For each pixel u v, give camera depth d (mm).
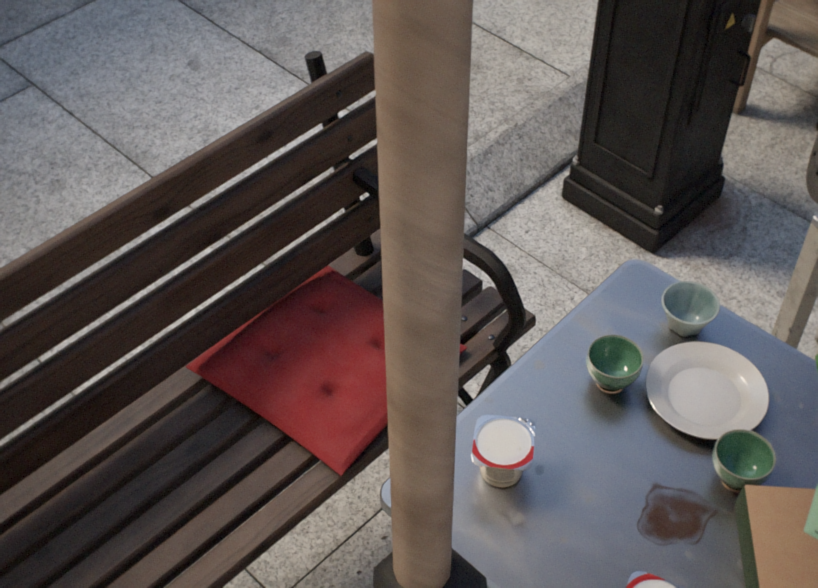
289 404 1875
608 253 2792
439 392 717
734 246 2808
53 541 1755
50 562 1731
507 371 1614
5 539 1760
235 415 1916
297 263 2010
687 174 2719
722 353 1612
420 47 518
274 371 1915
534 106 3017
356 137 2007
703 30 2347
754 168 3002
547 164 2967
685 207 2799
